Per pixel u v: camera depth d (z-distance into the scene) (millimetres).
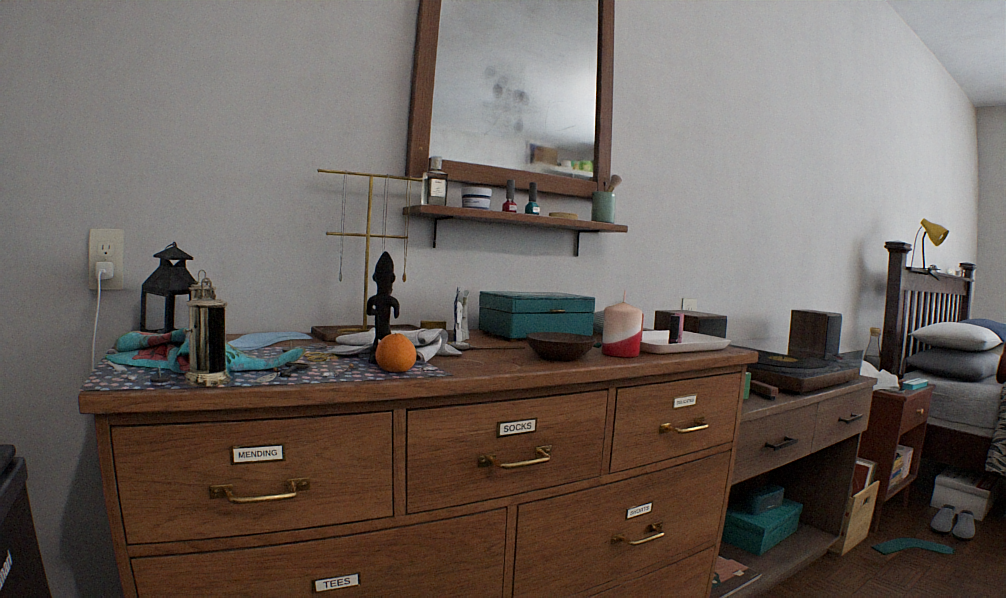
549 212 1404
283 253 1074
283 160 1051
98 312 884
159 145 914
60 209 824
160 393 564
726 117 1749
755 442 1323
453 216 1185
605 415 951
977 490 1960
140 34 857
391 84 1151
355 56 1100
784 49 1928
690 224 1690
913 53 2783
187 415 598
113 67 840
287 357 745
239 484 637
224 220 1002
